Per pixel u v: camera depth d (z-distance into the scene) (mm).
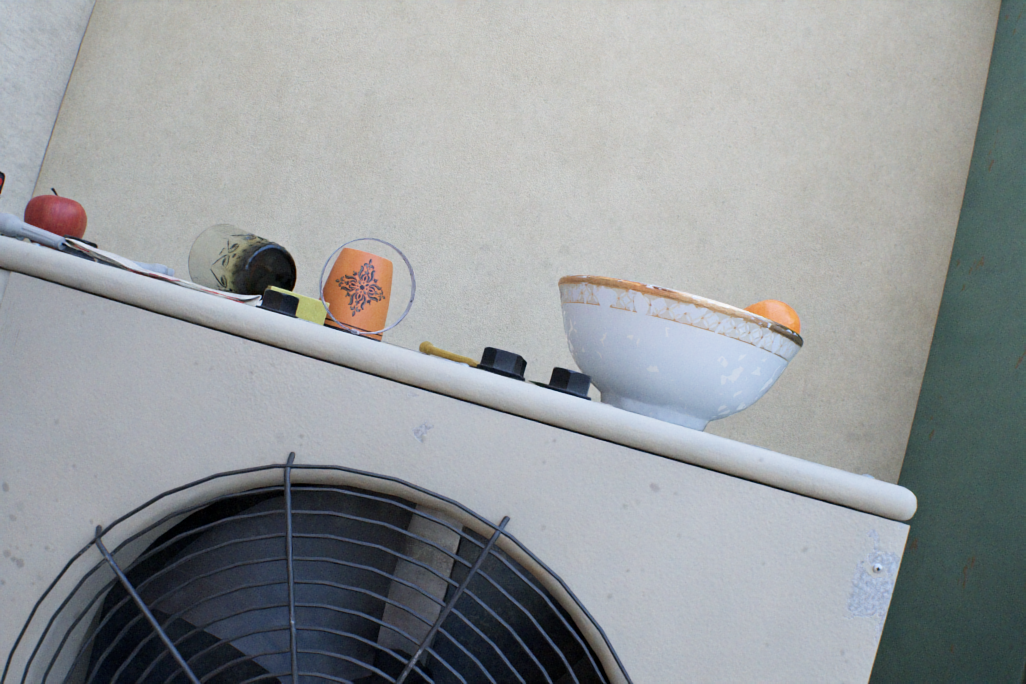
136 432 653
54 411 660
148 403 654
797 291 1317
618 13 1375
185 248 1405
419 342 1360
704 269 1331
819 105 1336
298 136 1403
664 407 747
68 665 706
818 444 1296
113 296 663
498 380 632
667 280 1335
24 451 660
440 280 1365
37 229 753
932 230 1306
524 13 1388
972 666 914
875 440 1290
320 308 859
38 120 1404
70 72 1451
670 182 1346
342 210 1387
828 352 1306
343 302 876
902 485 1258
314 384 644
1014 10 1258
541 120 1371
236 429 646
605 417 621
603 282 725
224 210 1404
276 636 759
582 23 1378
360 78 1402
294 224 1392
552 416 625
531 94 1376
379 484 640
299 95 1409
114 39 1446
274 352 649
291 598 617
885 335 1300
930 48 1328
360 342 643
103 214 1422
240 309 652
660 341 707
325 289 893
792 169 1332
